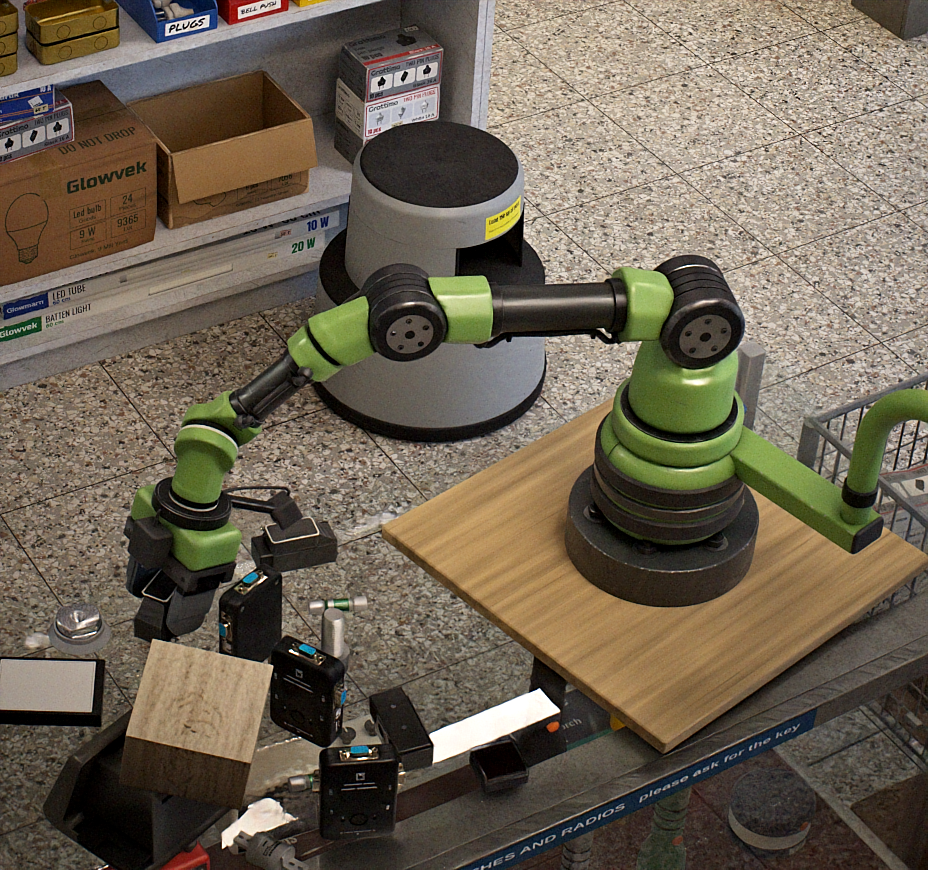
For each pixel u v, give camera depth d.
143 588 2.130
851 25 5.058
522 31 4.972
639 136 4.644
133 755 1.804
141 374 3.943
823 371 4.028
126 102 4.009
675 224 4.390
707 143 4.633
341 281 3.826
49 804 1.898
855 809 2.986
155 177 3.829
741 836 2.523
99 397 3.886
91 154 3.747
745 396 2.550
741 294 4.210
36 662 2.057
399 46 4.053
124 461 3.751
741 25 5.036
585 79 4.818
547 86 4.789
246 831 2.189
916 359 4.065
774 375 4.014
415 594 3.522
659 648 2.106
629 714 2.034
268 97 4.080
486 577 2.179
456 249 3.697
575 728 2.570
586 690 2.069
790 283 4.245
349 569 3.563
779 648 2.110
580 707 2.598
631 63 4.880
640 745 2.035
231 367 3.972
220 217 3.962
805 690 2.098
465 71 4.085
